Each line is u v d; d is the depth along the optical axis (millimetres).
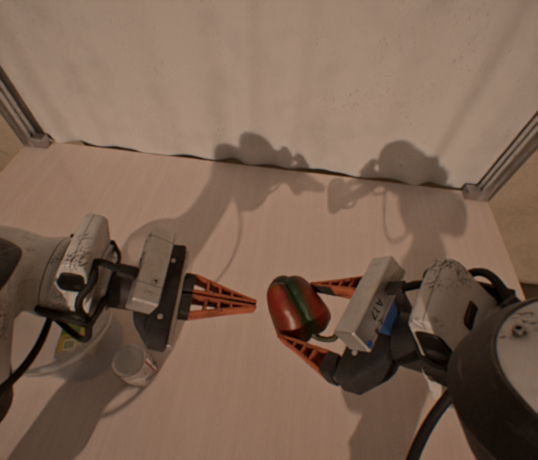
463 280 234
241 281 833
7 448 603
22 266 290
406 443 635
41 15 797
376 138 953
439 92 826
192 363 707
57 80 941
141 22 782
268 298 399
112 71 885
